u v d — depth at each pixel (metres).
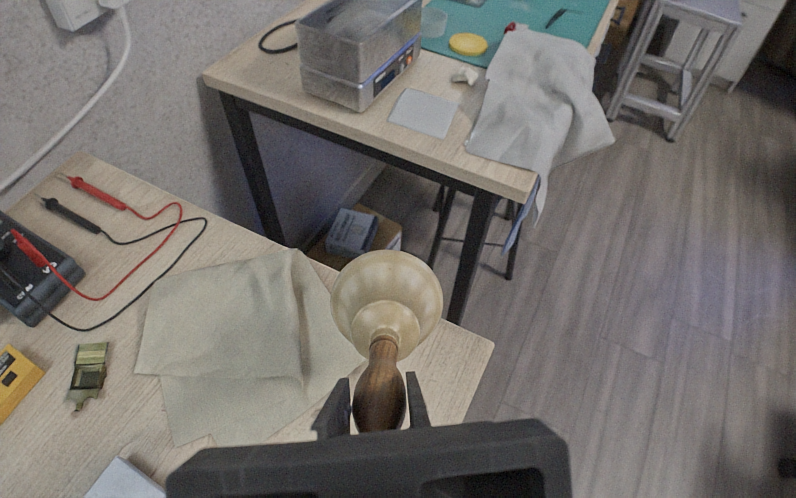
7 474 0.341
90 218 0.512
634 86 2.079
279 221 1.058
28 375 0.381
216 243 0.501
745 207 1.651
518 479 0.124
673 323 1.337
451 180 0.672
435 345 0.443
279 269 0.453
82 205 0.523
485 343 0.447
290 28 0.818
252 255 0.494
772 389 1.219
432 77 0.746
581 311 1.347
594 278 1.420
